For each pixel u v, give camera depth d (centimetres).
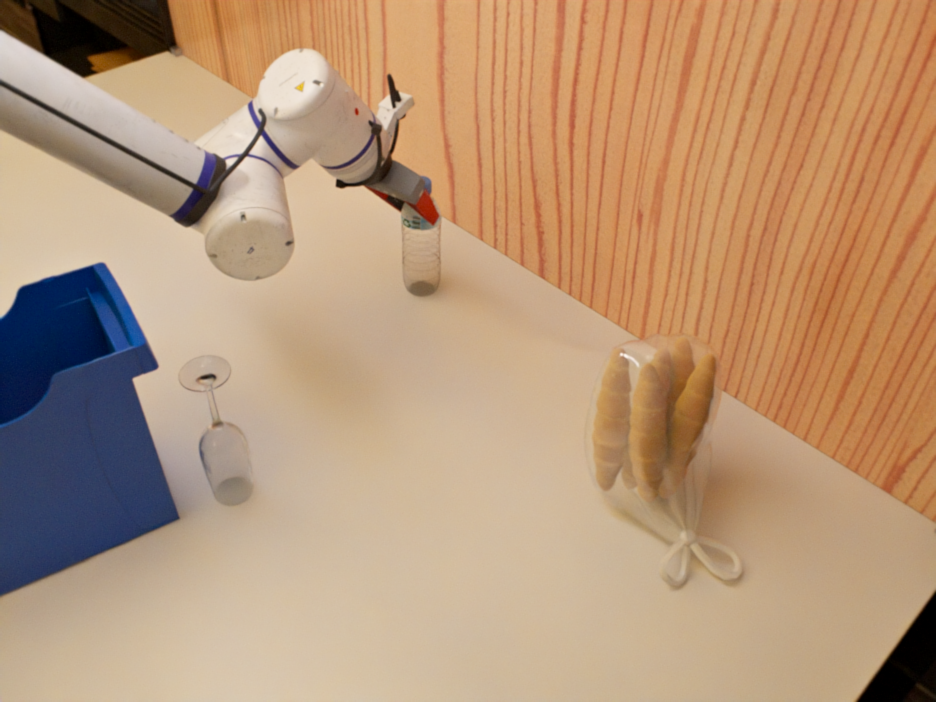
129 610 102.7
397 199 135.8
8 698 94.8
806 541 112.6
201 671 97.6
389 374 132.1
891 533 113.9
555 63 125.2
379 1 146.5
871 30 91.8
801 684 98.6
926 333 103.6
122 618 102.0
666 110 115.2
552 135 132.3
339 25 157.5
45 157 172.7
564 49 122.8
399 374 132.2
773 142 106.2
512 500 115.9
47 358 106.0
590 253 138.6
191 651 99.3
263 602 104.0
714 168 114.1
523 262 151.7
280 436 122.7
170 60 204.3
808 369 118.5
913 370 107.2
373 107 161.9
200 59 201.5
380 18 148.4
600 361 135.6
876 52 92.5
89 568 106.6
